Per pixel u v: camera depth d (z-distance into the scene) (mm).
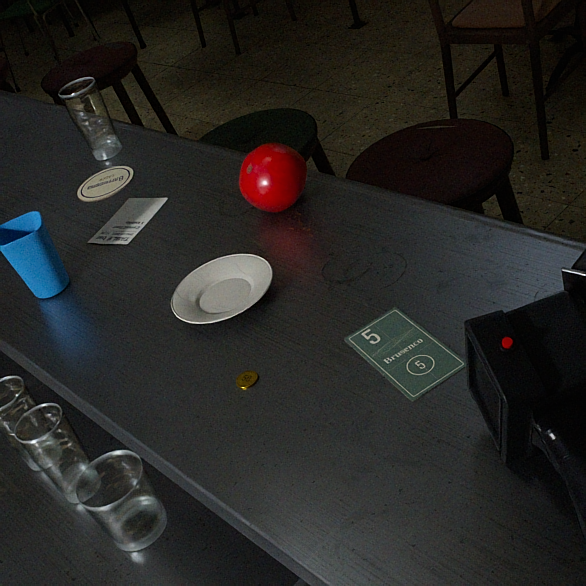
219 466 802
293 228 1086
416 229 1005
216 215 1174
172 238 1161
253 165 1085
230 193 1211
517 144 3144
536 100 2905
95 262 1173
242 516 747
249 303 963
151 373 944
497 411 665
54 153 1522
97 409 923
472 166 1692
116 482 1089
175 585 937
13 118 1732
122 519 1037
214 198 1213
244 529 756
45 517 1079
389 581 654
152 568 965
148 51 5236
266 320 956
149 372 946
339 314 925
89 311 1081
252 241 1094
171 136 1422
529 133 3178
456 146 1760
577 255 883
